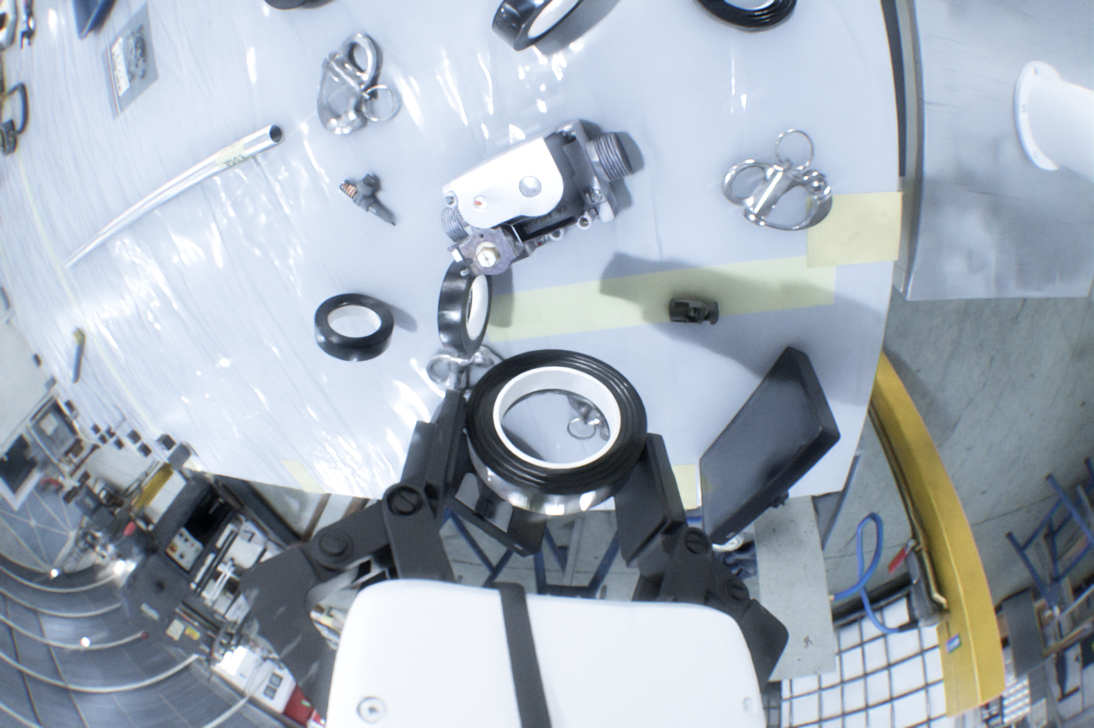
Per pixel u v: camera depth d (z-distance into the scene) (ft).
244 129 0.860
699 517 2.222
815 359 0.912
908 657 4.206
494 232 0.681
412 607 0.250
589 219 0.708
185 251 1.154
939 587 1.533
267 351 1.334
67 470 18.061
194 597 6.608
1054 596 2.634
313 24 0.684
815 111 0.612
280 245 1.055
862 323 0.826
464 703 0.200
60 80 0.769
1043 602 4.794
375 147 0.846
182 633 5.866
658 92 0.676
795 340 0.898
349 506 4.529
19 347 3.957
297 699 19.917
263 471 1.929
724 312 0.904
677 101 0.677
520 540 1.121
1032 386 2.858
